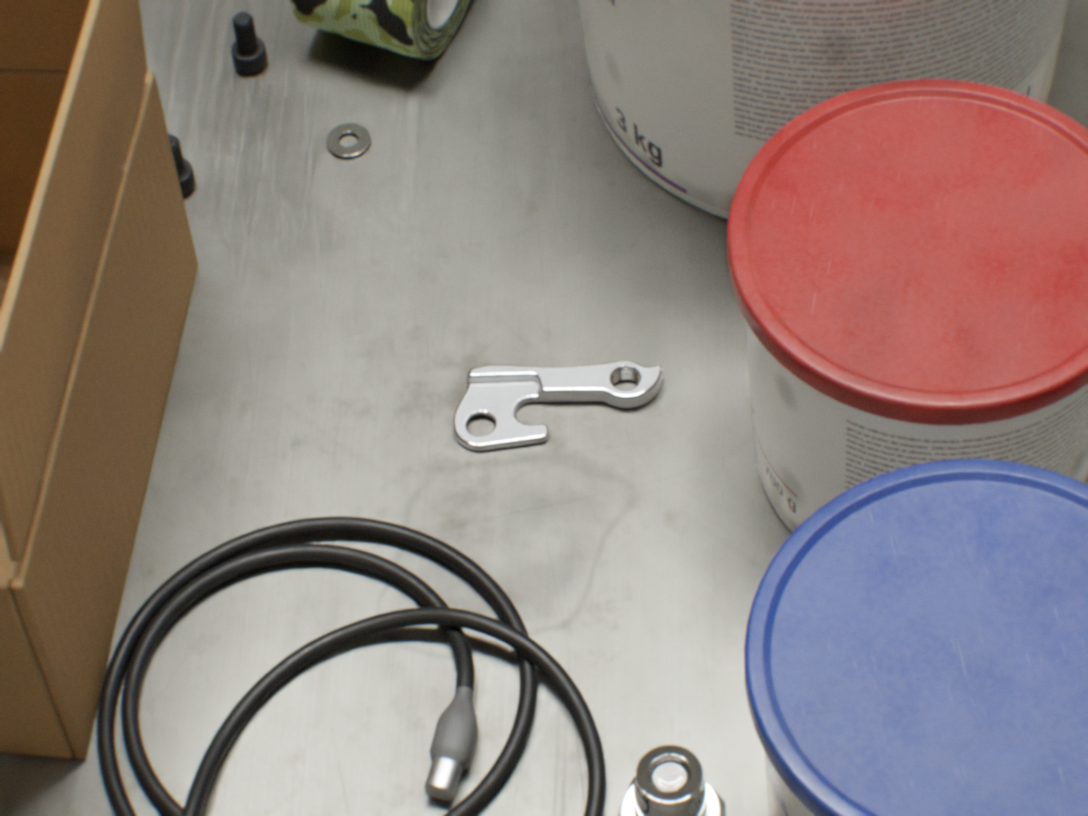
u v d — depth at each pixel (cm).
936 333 82.8
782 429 87.3
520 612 90.8
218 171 102.4
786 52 91.1
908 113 87.9
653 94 96.5
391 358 97.0
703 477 93.5
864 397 81.6
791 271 84.4
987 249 84.6
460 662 88.8
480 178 101.6
